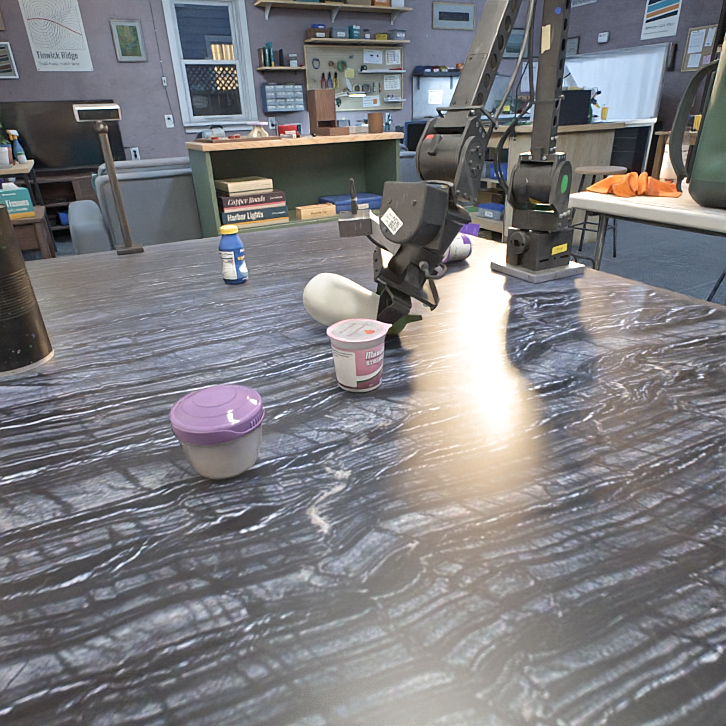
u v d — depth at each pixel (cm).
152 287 99.6
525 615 32.6
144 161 241.5
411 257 67.1
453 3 612.8
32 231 246.0
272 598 34.4
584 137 366.1
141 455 49.7
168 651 31.3
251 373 64.7
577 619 32.2
